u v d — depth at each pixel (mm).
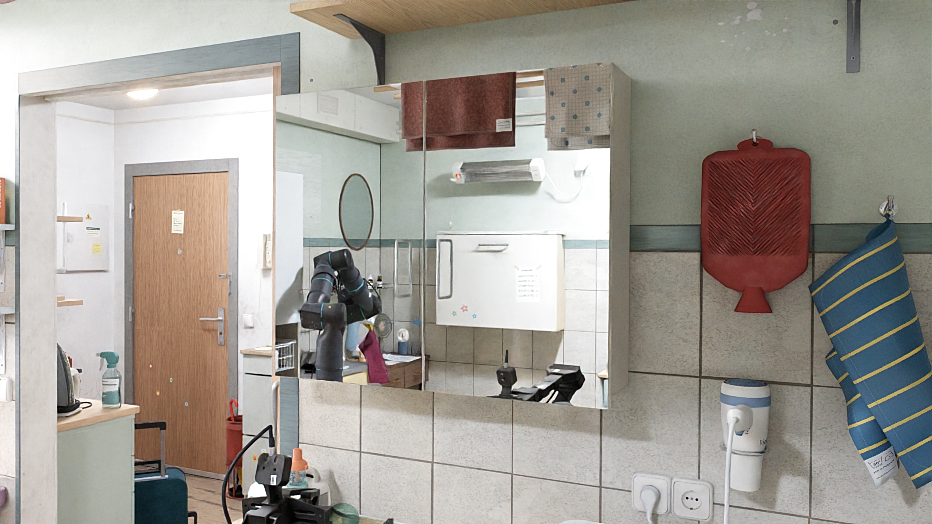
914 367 1254
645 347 1561
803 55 1426
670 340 1539
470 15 1668
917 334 1271
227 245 4825
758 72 1461
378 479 1848
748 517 1476
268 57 1980
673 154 1533
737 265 1430
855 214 1391
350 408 1882
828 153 1409
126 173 5196
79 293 5034
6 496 2476
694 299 1517
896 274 1291
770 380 1457
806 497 1431
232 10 2036
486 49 1711
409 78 1799
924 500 1347
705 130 1505
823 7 1411
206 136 4890
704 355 1510
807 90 1424
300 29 1938
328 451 1912
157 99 4857
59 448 2704
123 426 2950
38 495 2501
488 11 1638
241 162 4764
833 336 1336
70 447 2743
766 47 1454
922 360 1257
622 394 1583
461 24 1738
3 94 2463
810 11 1420
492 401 1713
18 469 2442
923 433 1247
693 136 1515
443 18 1691
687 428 1525
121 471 2944
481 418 1725
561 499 1643
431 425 1782
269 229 4671
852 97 1391
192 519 4182
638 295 1566
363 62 1855
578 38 1617
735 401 1386
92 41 2277
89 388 5111
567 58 1628
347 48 1876
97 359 5164
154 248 5107
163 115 5055
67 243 4911
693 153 1515
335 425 1902
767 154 1404
